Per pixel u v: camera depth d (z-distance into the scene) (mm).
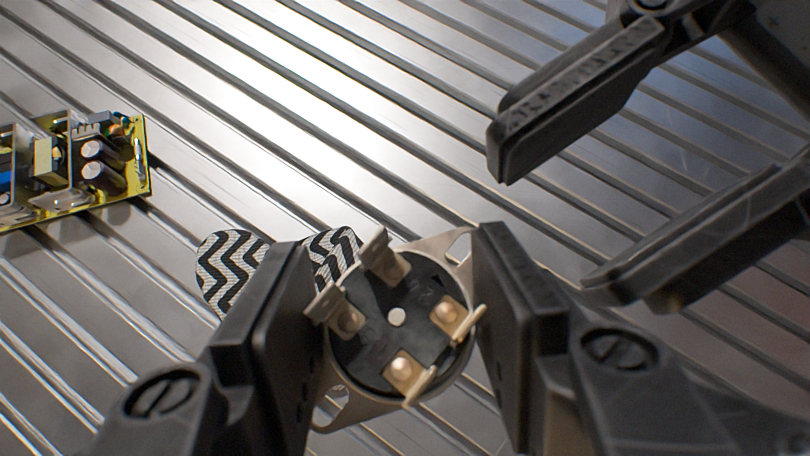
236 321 63
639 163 338
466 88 364
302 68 374
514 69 370
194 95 374
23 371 291
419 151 352
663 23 89
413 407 291
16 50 387
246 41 385
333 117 356
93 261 317
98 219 342
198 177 340
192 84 370
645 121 354
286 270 81
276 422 65
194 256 318
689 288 80
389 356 88
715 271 80
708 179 332
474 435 274
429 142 347
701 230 74
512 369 67
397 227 333
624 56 83
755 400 281
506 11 392
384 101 361
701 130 347
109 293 321
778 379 282
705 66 368
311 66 374
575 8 392
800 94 107
